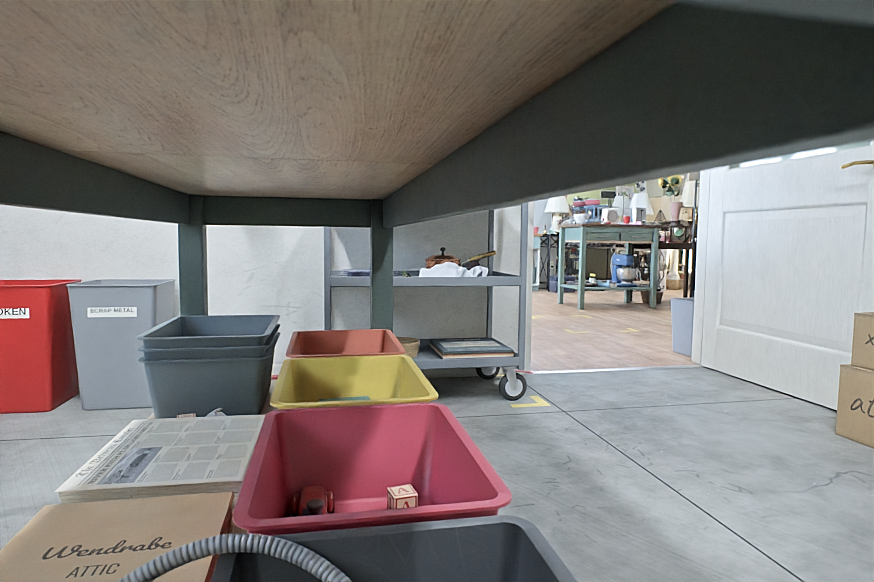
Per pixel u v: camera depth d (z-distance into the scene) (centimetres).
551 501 149.5
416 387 118.6
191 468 96.5
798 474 168.3
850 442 196.0
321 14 33.0
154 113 59.6
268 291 265.5
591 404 240.1
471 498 73.4
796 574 116.8
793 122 22.8
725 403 243.4
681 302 348.5
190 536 73.3
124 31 35.8
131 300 220.4
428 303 281.8
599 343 386.5
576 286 602.8
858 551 125.6
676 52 30.4
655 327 463.2
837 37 20.8
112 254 250.3
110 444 107.1
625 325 472.7
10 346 213.6
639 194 822.5
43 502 144.6
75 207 91.0
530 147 52.0
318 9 32.2
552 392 258.7
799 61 22.5
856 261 223.2
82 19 33.9
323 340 176.3
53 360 220.2
